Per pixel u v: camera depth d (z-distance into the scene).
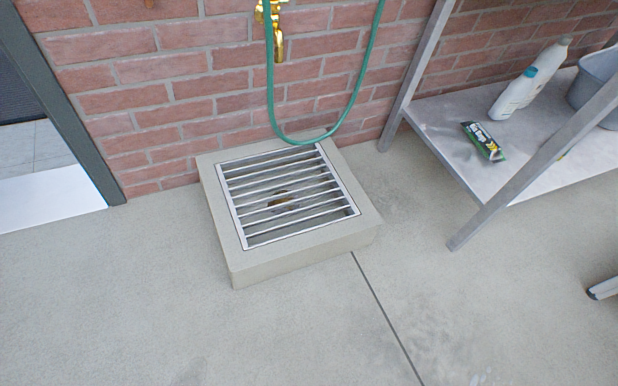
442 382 0.916
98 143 0.940
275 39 0.771
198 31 0.797
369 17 0.946
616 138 1.215
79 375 0.851
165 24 0.758
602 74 1.380
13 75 1.478
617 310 1.086
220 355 0.906
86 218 1.110
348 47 1.004
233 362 0.899
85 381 0.844
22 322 0.910
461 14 1.072
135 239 1.081
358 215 1.042
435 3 0.995
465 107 1.244
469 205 1.285
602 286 1.055
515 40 1.276
